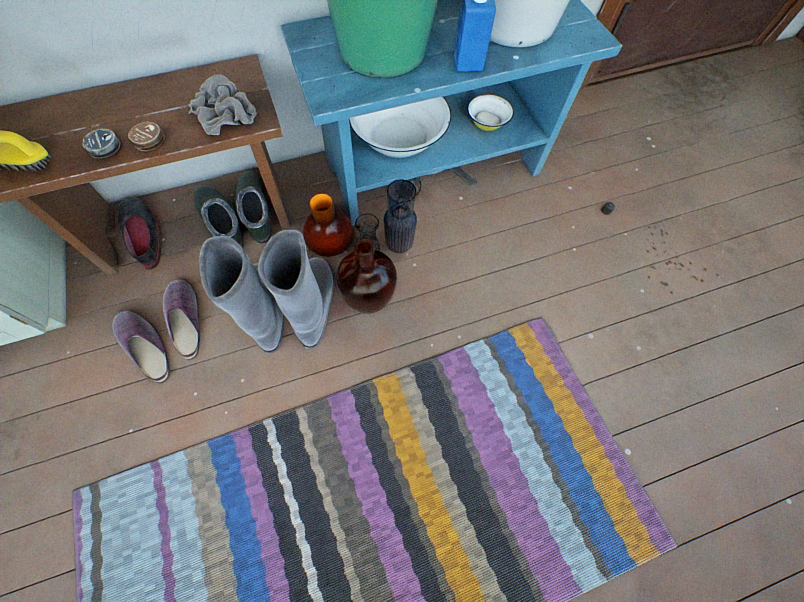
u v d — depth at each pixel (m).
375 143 1.163
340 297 1.238
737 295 1.247
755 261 1.300
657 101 1.619
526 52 1.025
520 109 1.352
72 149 0.957
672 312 1.221
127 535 0.958
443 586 0.917
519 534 0.963
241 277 0.835
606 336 1.187
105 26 0.964
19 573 0.931
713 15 1.541
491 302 1.233
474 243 1.325
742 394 1.115
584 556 0.943
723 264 1.294
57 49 0.972
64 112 1.011
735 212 1.384
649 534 0.963
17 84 1.007
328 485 1.005
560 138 1.530
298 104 1.304
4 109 1.014
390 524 0.971
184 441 1.057
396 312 1.218
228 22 1.041
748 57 1.740
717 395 1.134
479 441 1.053
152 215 1.317
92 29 0.961
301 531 0.963
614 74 1.653
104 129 0.954
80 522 0.969
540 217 1.371
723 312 1.222
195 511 0.980
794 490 1.012
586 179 1.444
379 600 0.906
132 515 0.977
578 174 1.454
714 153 1.500
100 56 1.013
